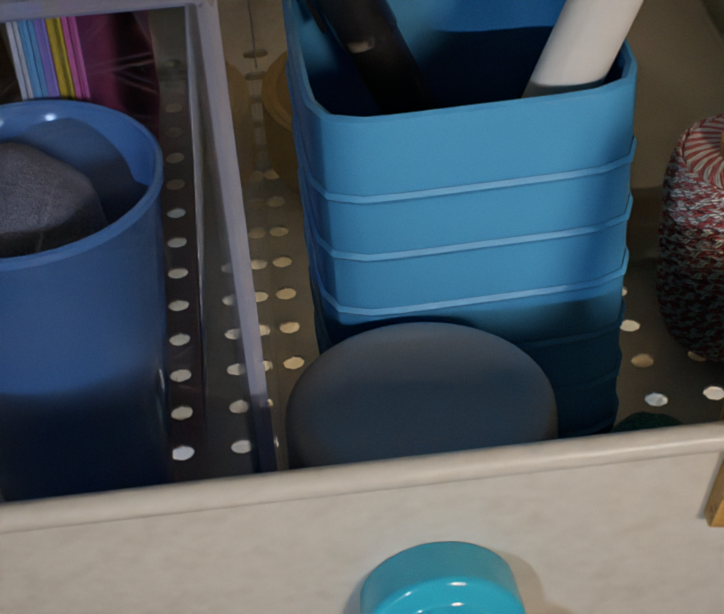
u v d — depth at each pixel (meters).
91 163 0.378
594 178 0.357
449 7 0.405
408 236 0.359
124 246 0.340
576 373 0.393
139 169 0.367
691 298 0.435
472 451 0.308
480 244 0.363
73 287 0.336
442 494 0.312
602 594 0.336
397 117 0.340
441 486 0.311
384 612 0.315
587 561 0.329
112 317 0.348
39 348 0.344
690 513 0.323
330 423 0.345
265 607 0.328
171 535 0.312
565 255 0.369
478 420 0.343
